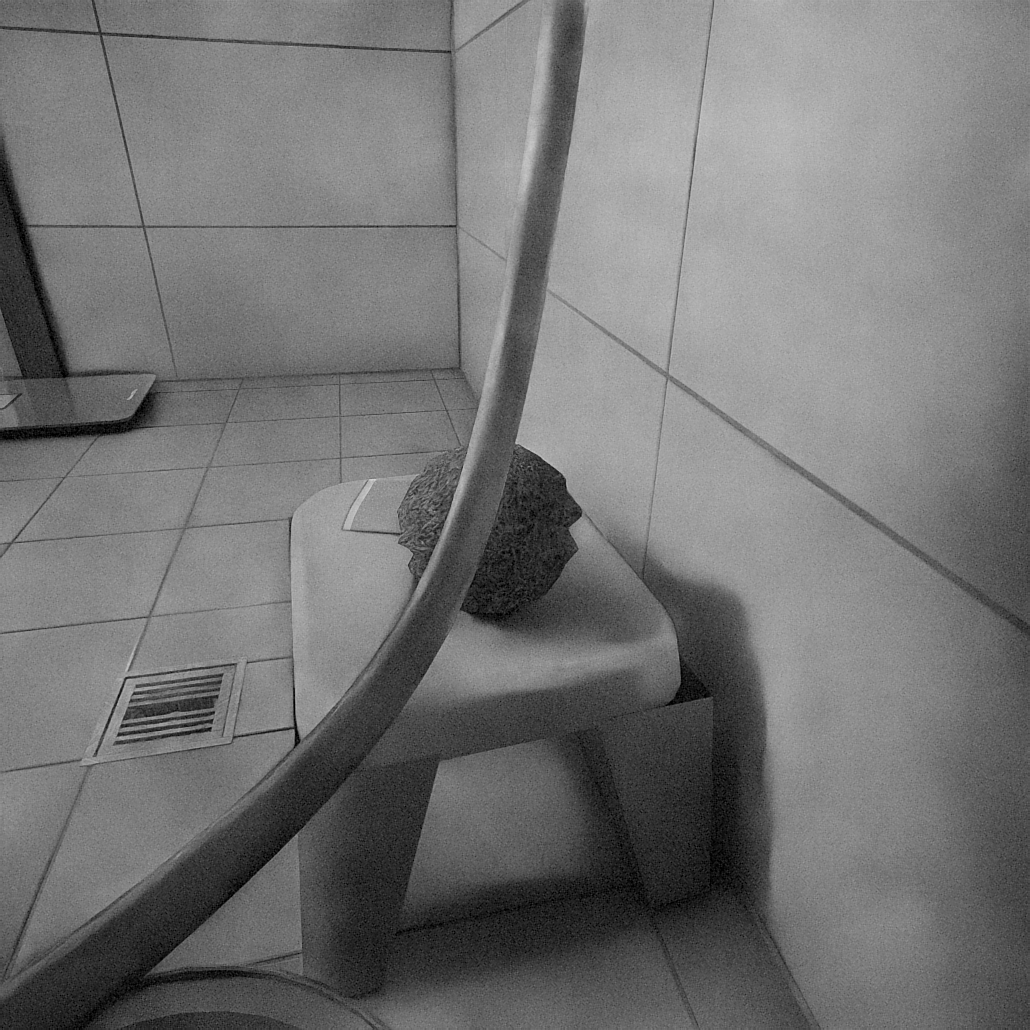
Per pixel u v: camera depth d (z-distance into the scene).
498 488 0.194
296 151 1.347
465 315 1.477
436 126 1.378
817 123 0.348
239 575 0.833
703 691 0.434
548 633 0.418
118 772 0.574
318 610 0.435
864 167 0.320
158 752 0.591
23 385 1.361
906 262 0.300
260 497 1.014
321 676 0.384
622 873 0.501
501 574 0.386
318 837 0.377
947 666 0.298
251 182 1.354
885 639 0.332
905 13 0.291
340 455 1.159
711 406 0.479
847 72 0.326
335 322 1.504
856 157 0.324
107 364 1.445
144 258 1.374
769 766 0.444
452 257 1.495
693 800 0.452
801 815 0.414
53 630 0.736
